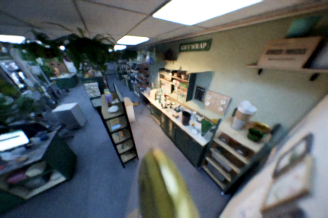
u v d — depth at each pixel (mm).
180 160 2225
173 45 2528
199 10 806
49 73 9058
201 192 1703
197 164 1996
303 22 801
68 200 1622
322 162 406
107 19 1010
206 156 1861
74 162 2194
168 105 2908
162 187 244
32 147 1571
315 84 949
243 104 1297
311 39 770
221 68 1661
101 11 828
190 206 232
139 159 2254
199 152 1764
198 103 2338
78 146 2593
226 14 912
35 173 1544
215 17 982
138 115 3919
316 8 809
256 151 1073
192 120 2228
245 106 1294
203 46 1816
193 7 755
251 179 1255
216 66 1725
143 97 4773
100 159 2262
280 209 435
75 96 5834
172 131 2490
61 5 725
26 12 834
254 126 1348
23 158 1377
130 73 7557
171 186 247
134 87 6078
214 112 2023
